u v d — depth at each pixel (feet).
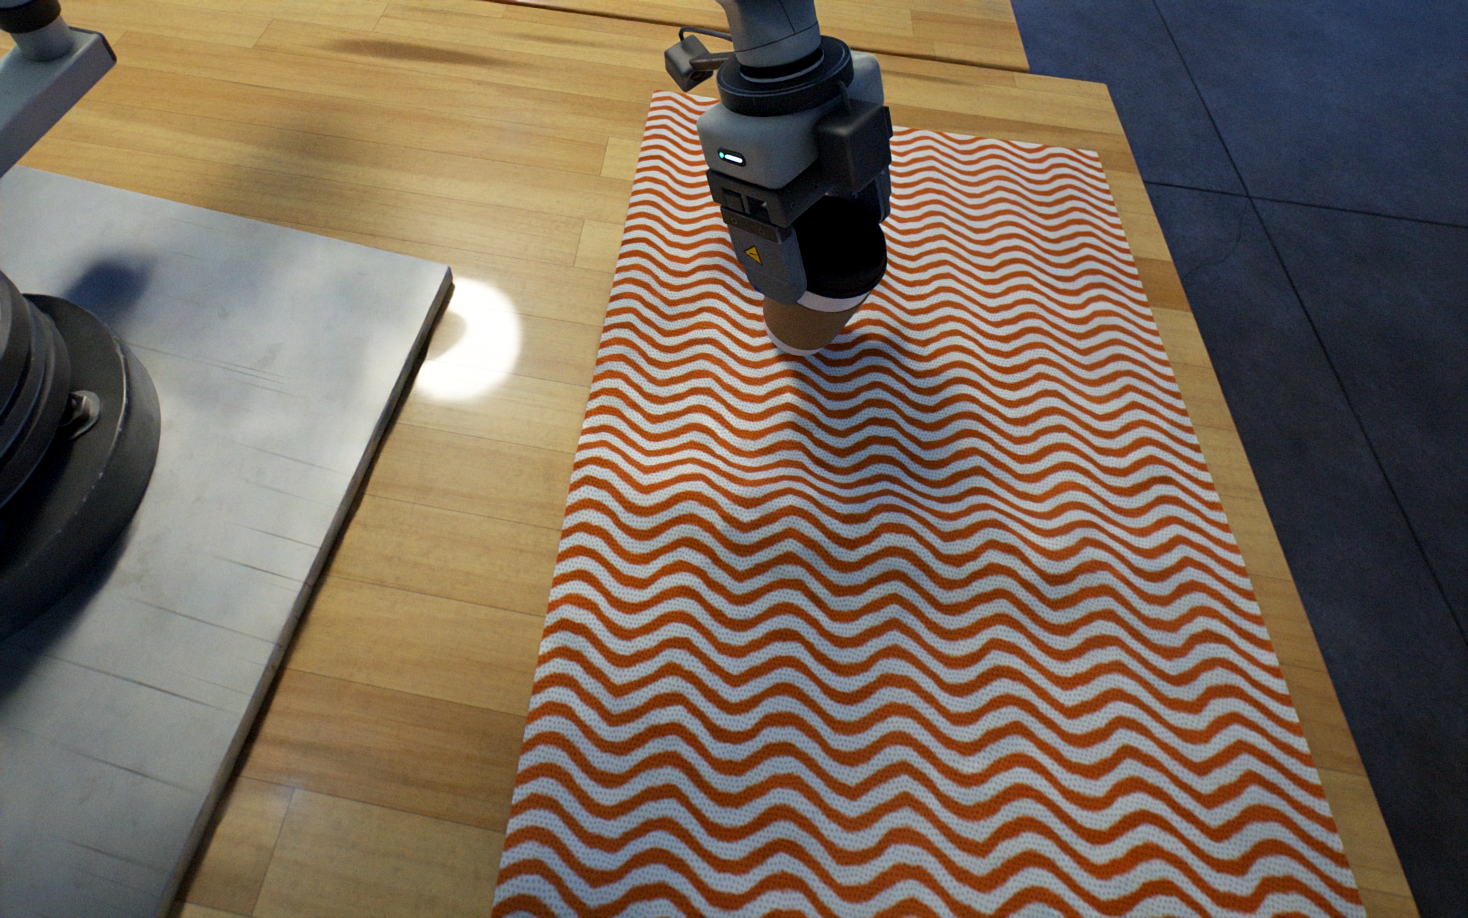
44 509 1.236
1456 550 4.498
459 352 1.658
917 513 1.437
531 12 2.425
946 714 1.267
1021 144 2.126
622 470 1.476
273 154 2.002
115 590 1.295
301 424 1.491
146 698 1.201
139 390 1.419
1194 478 1.538
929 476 1.521
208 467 1.432
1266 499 4.648
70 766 1.144
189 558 1.331
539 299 1.751
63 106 1.454
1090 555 1.412
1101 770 1.226
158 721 1.182
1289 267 5.784
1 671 1.216
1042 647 1.335
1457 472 4.803
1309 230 6.025
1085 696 1.291
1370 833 1.191
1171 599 1.388
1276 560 1.447
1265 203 6.190
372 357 1.588
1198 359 1.716
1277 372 5.208
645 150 2.057
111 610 1.276
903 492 1.485
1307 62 7.376
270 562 1.332
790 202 1.291
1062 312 1.779
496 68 2.249
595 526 1.426
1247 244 5.911
